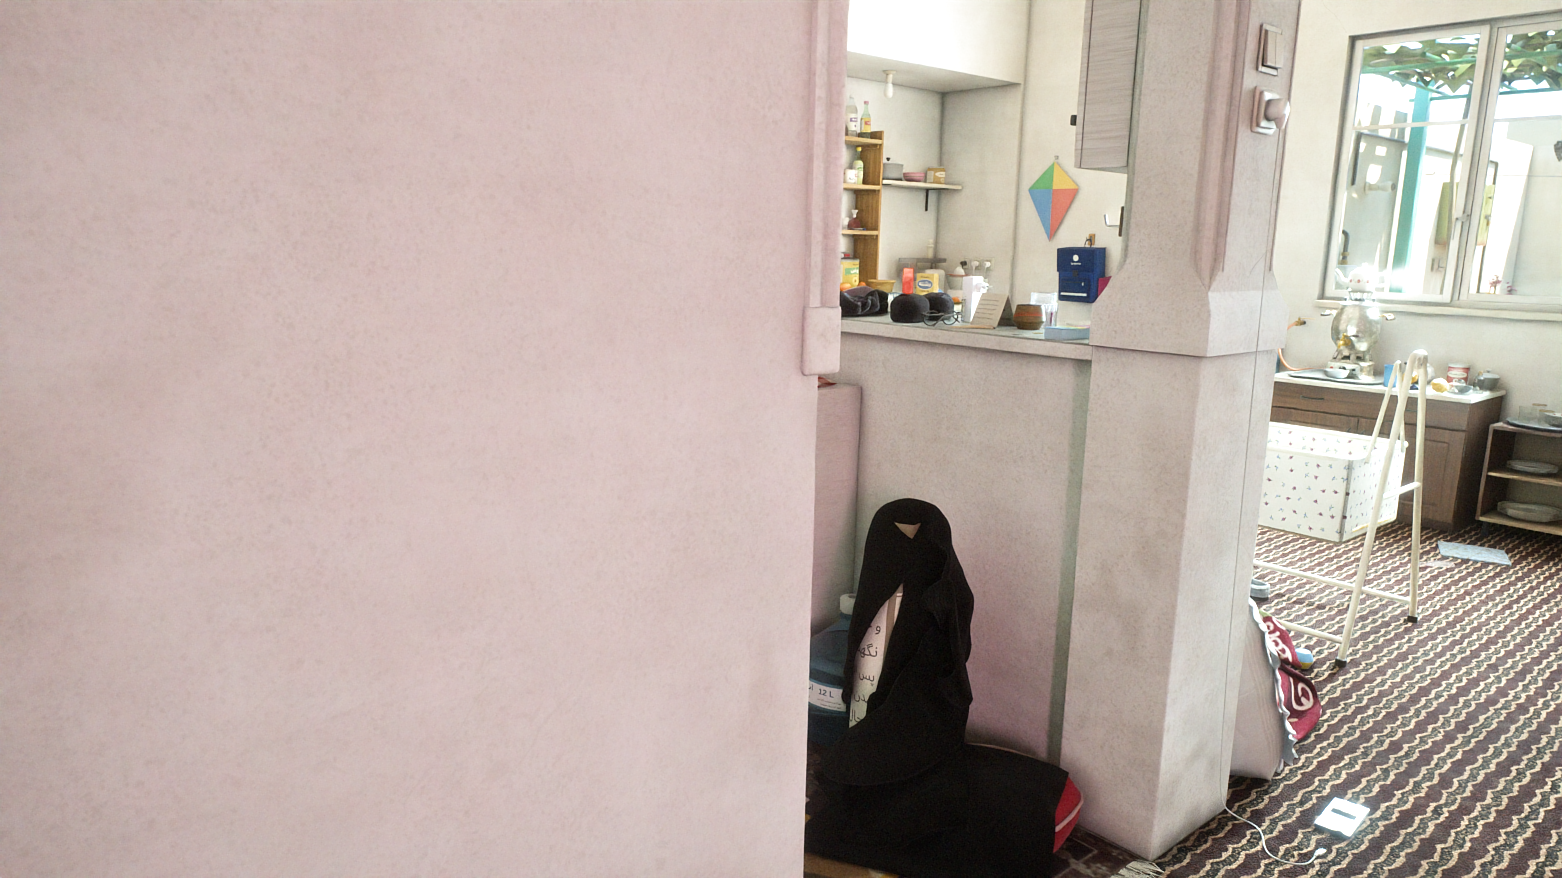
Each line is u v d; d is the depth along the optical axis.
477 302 0.962
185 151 0.789
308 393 0.876
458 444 0.972
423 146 0.906
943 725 2.128
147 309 0.789
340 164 0.864
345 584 0.922
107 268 0.768
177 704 0.847
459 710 1.016
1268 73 1.874
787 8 1.143
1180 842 2.154
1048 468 2.247
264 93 0.818
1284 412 5.073
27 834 0.792
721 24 1.090
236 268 0.825
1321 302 5.321
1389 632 3.377
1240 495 2.084
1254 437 2.084
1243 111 1.845
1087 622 2.136
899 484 2.595
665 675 1.180
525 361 1.003
